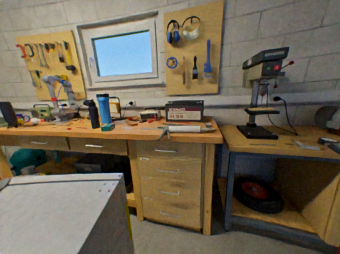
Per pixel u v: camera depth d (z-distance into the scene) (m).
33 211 0.409
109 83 1.720
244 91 1.327
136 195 1.186
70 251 0.300
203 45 1.276
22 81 1.973
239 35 1.221
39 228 0.357
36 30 1.701
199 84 1.376
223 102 1.360
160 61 1.499
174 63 1.380
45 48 1.629
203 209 1.054
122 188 0.552
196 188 0.998
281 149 0.842
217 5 1.176
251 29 1.192
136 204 1.215
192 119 1.215
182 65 1.367
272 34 1.170
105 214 0.409
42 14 1.626
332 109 0.977
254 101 1.131
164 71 1.460
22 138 1.312
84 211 0.391
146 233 1.145
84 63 1.665
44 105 1.945
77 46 1.627
